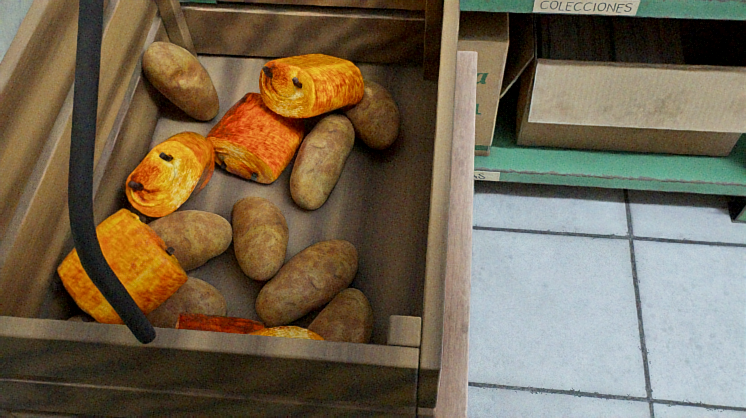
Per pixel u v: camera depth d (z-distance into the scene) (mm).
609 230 1223
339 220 715
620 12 878
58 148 584
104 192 670
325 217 718
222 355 397
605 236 1216
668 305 1143
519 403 1063
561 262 1191
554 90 1050
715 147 1154
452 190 750
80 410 518
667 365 1089
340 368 396
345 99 704
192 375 430
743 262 1181
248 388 441
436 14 733
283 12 779
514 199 1264
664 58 1061
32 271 559
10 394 499
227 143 707
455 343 656
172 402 480
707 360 1091
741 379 1074
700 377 1077
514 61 1094
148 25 745
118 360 420
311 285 622
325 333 592
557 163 1176
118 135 692
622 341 1112
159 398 476
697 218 1231
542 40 1090
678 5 865
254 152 700
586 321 1132
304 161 695
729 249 1196
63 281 576
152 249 578
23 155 536
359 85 716
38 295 569
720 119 1051
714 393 1063
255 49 827
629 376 1081
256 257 625
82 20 309
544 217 1241
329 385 421
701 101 1038
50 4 560
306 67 680
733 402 1056
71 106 604
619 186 1177
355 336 596
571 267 1185
